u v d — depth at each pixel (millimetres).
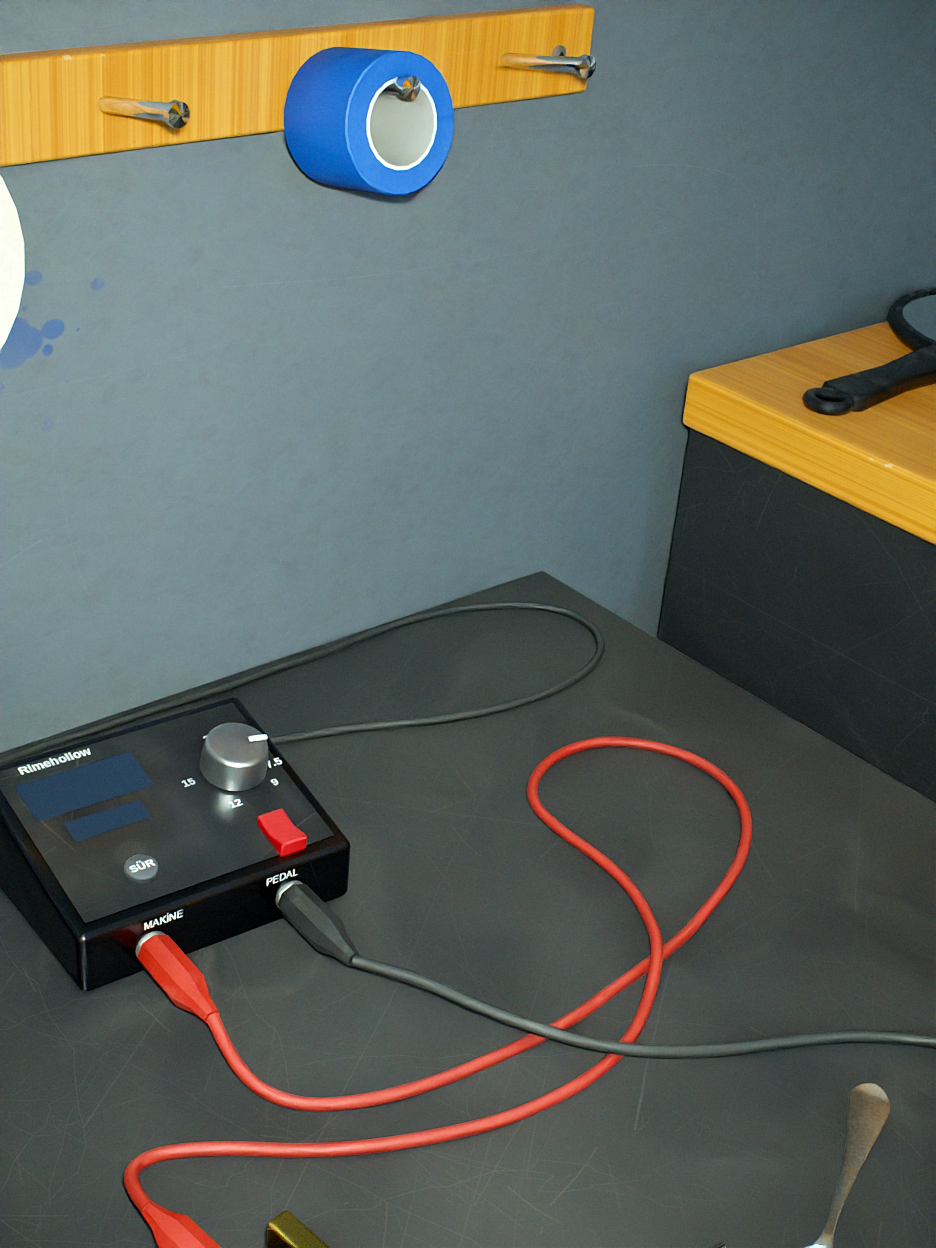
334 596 846
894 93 961
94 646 766
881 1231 564
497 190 805
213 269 724
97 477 730
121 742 687
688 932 678
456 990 624
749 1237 558
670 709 822
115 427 725
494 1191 566
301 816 677
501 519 900
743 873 719
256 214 726
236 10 681
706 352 950
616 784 766
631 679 843
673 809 754
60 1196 550
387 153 706
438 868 706
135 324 711
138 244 696
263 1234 544
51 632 748
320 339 775
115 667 778
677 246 899
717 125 881
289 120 692
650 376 928
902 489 828
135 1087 592
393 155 703
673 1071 618
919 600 847
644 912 685
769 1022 644
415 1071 609
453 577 895
